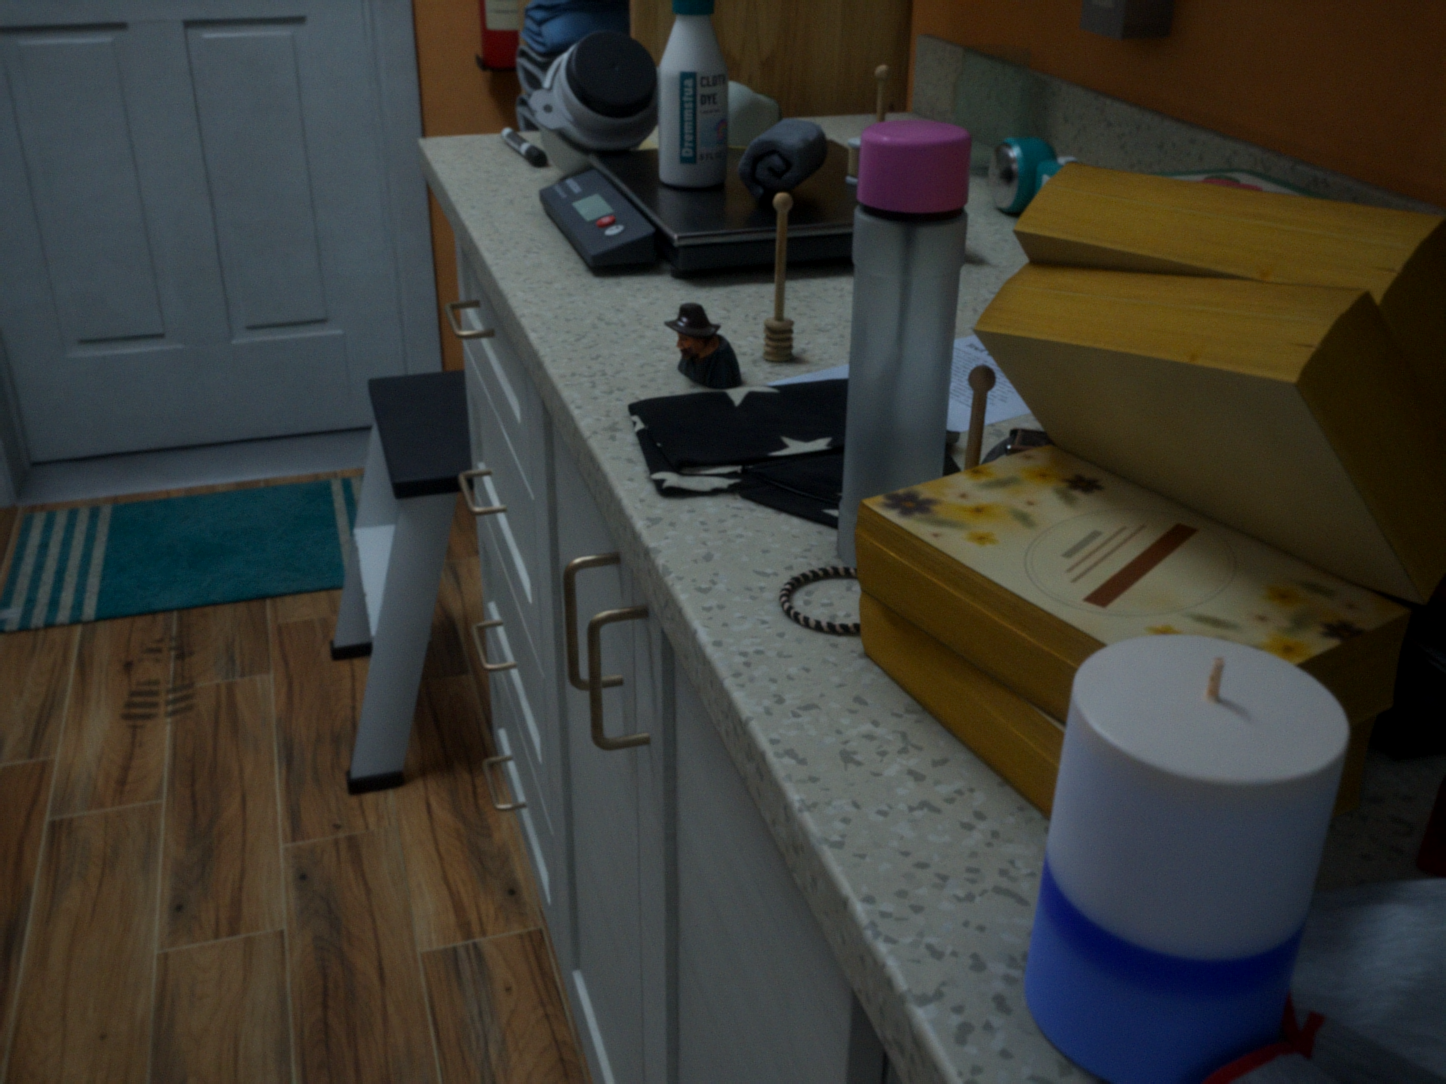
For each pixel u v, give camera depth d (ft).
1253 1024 1.307
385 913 5.842
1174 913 1.239
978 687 1.774
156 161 9.071
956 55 5.231
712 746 2.624
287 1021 5.316
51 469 9.624
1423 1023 1.397
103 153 8.968
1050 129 4.668
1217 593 1.662
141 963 5.571
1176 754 1.198
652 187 3.950
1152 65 4.188
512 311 3.429
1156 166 4.131
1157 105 4.191
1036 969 1.405
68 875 6.022
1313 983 1.461
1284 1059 1.293
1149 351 1.634
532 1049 5.211
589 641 2.882
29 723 7.011
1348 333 1.456
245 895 5.926
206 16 8.786
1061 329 1.784
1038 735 1.680
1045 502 1.881
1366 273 1.500
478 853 6.183
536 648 4.593
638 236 3.631
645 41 5.410
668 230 3.567
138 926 5.755
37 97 8.715
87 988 5.449
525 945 5.687
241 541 8.709
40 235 9.088
